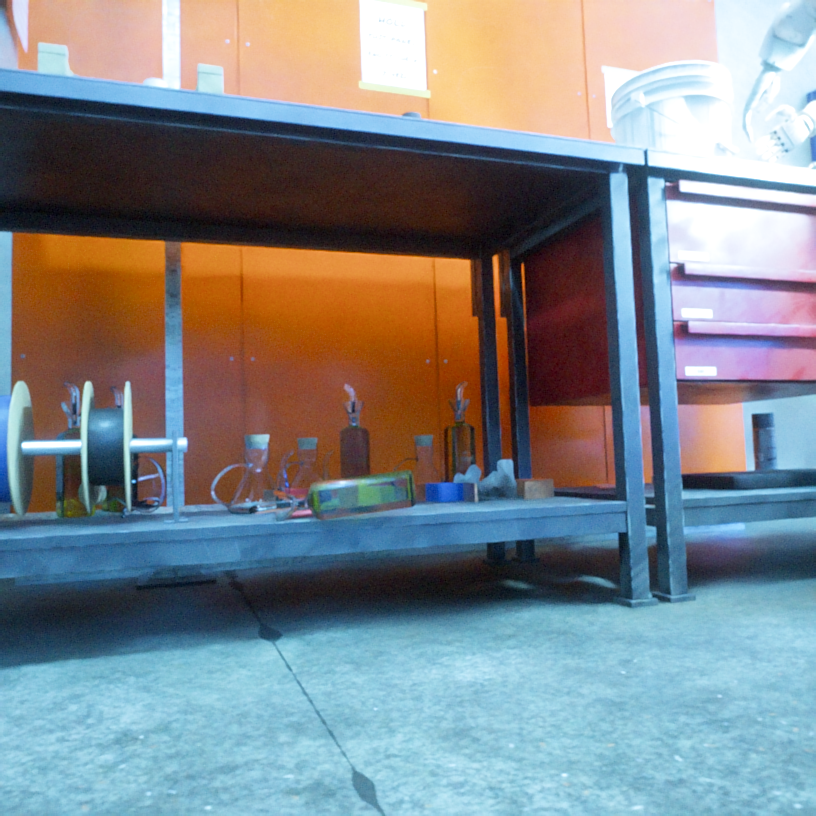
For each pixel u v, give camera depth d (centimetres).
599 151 140.0
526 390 204.0
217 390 205.3
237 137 123.3
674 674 95.4
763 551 205.4
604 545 231.3
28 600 165.7
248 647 117.1
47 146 132.9
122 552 110.8
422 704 87.2
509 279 205.7
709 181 152.4
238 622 136.0
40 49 109.7
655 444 145.5
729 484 167.0
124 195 158.3
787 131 197.5
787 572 169.7
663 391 144.1
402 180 155.3
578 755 70.8
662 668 98.3
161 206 165.9
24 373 189.9
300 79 220.1
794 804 59.4
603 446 244.3
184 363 203.0
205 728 81.4
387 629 126.5
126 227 173.5
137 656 113.6
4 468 113.7
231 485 204.6
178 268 193.0
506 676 97.2
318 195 162.4
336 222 181.3
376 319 222.0
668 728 76.9
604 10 258.2
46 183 150.1
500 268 211.1
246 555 116.6
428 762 70.4
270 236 184.5
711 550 211.3
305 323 214.9
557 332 189.2
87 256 197.0
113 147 134.4
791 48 161.6
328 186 157.3
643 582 139.3
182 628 132.3
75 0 200.9
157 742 77.7
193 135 130.7
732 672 95.4
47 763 72.8
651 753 70.7
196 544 114.3
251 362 209.0
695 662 100.5
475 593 157.3
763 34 343.2
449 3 238.4
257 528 117.2
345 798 63.4
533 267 201.0
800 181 156.1
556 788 64.0
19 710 89.3
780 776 64.6
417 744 75.0
